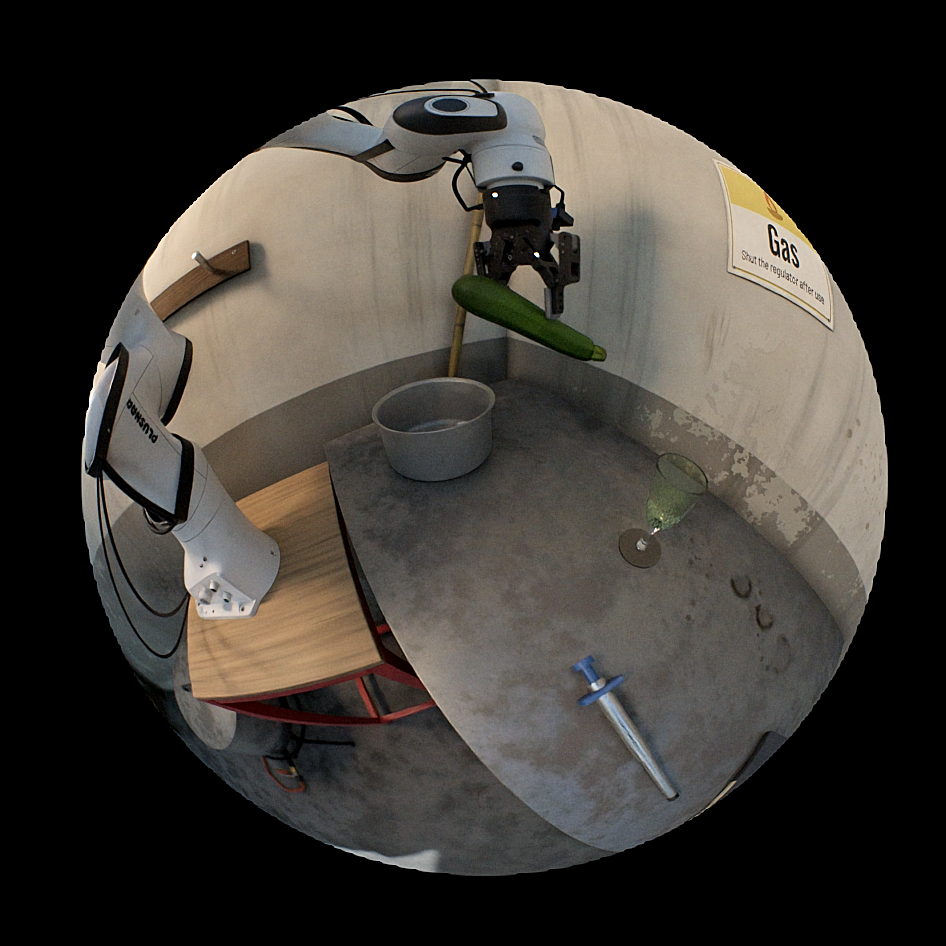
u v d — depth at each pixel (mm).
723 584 255
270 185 138
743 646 179
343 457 493
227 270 212
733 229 128
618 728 148
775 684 109
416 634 254
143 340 73
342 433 600
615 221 288
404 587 298
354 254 370
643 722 155
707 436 365
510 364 757
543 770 134
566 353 297
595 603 273
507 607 279
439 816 394
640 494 397
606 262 363
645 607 258
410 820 352
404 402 499
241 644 214
